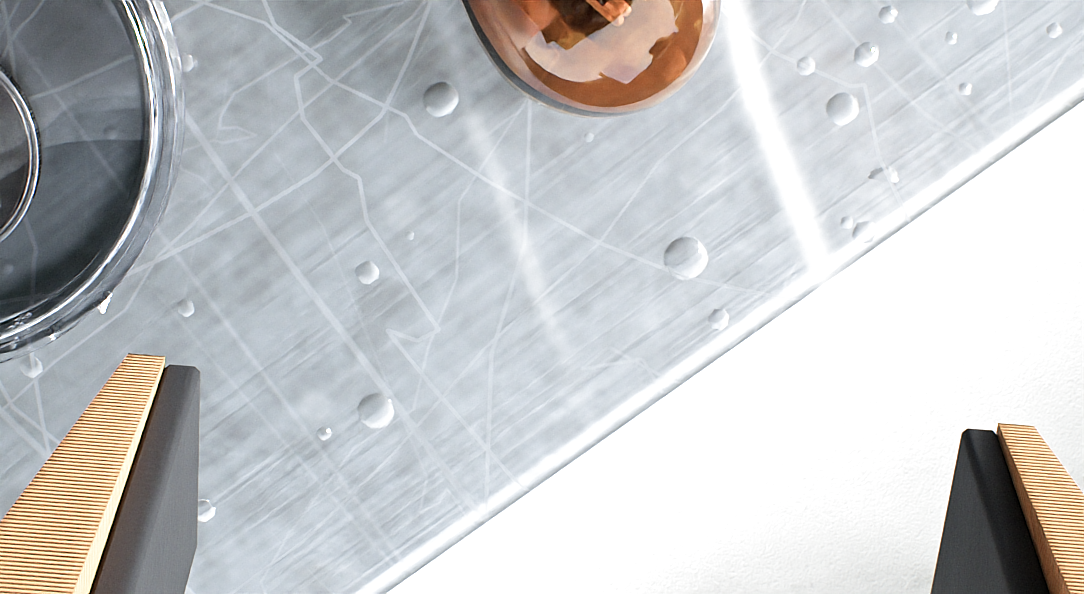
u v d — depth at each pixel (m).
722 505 1.261
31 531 0.106
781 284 0.227
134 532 0.110
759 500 1.259
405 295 0.229
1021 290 1.221
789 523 1.263
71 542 0.105
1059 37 0.220
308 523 0.236
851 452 1.250
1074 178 1.203
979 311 1.225
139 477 0.114
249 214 0.227
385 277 0.228
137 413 0.118
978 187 1.206
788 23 0.220
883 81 0.221
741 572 1.272
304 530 0.236
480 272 0.228
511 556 1.273
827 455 1.251
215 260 0.228
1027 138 0.224
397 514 0.235
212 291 0.229
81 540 0.105
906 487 1.255
